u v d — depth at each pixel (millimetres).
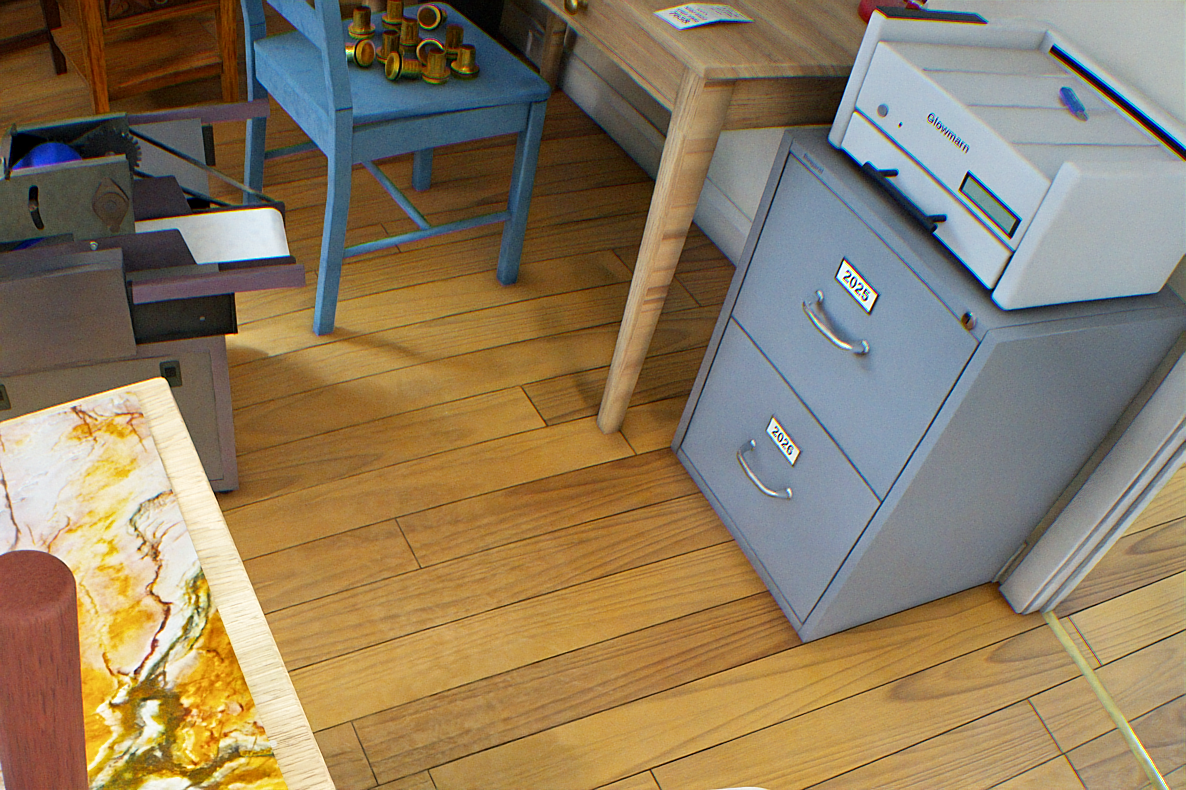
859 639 1651
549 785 1529
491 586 1686
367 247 1814
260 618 738
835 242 1243
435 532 1734
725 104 1237
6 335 1343
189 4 2042
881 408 1288
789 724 1578
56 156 1225
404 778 1532
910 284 1149
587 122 2344
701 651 1635
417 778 1532
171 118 1513
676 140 1307
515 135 2302
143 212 1389
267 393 1879
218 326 1405
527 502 1766
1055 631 1669
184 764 685
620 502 1770
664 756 1551
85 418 824
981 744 1566
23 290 1281
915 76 1025
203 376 1488
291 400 1870
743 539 1713
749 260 1429
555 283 2036
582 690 1600
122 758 687
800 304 1362
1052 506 1535
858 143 1166
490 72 1648
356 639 1638
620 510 1761
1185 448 1274
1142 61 1036
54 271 1273
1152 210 958
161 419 825
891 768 1545
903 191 1132
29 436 816
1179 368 1184
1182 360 1174
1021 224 984
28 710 354
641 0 1238
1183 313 1119
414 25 1641
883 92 1085
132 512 779
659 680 1610
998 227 1017
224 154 2249
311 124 1645
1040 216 953
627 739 1563
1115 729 1583
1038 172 929
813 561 1550
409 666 1617
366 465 1799
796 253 1325
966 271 1110
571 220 2141
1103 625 1681
